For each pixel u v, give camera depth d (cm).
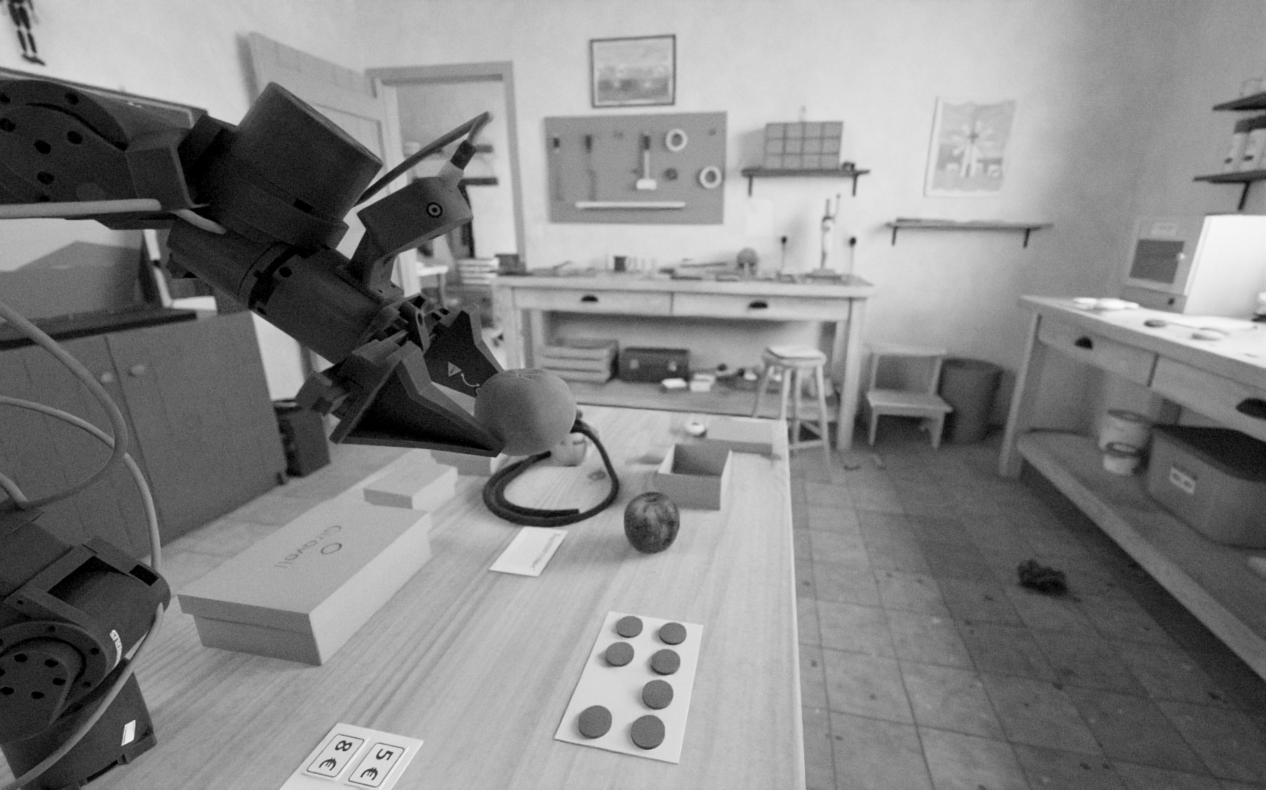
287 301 28.3
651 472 77.2
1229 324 162.9
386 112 336.4
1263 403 121.2
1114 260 278.2
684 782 34.3
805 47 278.3
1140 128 260.2
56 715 31.2
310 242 29.2
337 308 28.8
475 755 36.0
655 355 301.3
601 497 70.1
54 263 180.6
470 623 47.8
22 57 178.9
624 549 58.9
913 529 205.3
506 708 39.5
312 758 35.6
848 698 131.5
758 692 41.0
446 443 30.1
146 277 216.3
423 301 33.1
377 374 25.6
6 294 173.0
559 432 32.5
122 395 171.9
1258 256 178.2
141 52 213.9
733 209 308.3
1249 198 201.2
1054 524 209.1
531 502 68.7
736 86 289.8
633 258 296.4
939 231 290.5
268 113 26.4
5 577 29.8
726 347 332.6
